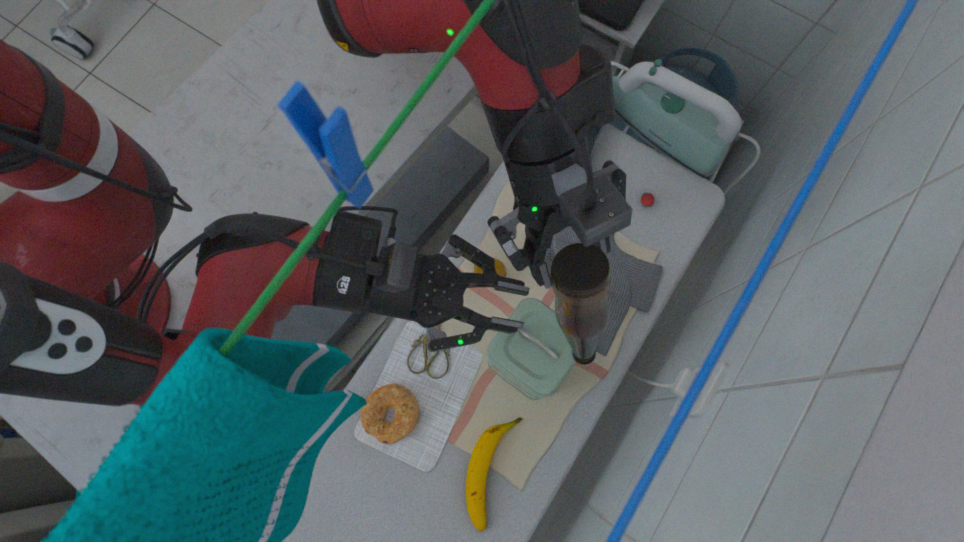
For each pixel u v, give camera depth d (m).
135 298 0.982
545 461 0.999
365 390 1.026
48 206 0.641
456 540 0.968
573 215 0.478
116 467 0.209
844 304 0.566
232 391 0.222
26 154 0.483
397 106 1.119
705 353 0.901
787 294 0.723
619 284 1.061
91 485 0.209
